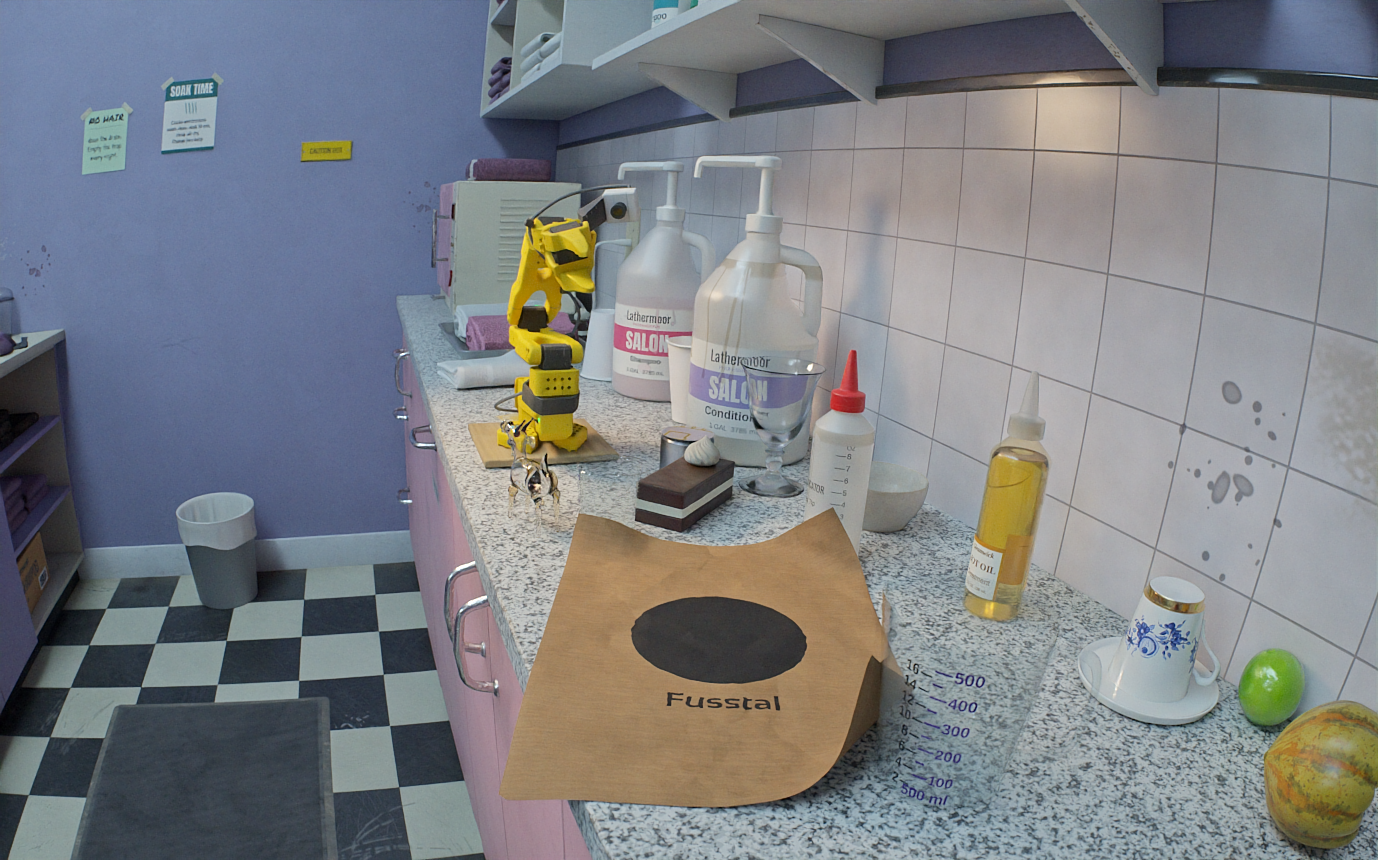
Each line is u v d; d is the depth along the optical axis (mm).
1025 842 382
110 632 1928
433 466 1420
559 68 1402
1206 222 533
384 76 2171
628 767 441
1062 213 681
